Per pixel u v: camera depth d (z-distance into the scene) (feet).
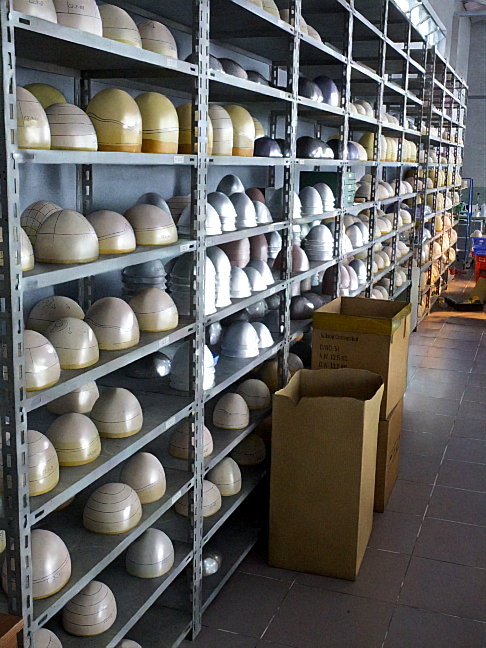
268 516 12.075
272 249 14.483
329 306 13.570
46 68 8.084
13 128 5.325
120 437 7.588
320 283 17.538
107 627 7.539
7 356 5.574
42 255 6.388
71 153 6.030
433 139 28.760
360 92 20.848
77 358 6.608
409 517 12.778
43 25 5.553
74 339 6.612
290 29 11.154
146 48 7.568
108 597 7.630
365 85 19.001
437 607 10.200
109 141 6.917
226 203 9.645
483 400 19.237
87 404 8.302
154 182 11.401
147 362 9.665
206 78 8.293
